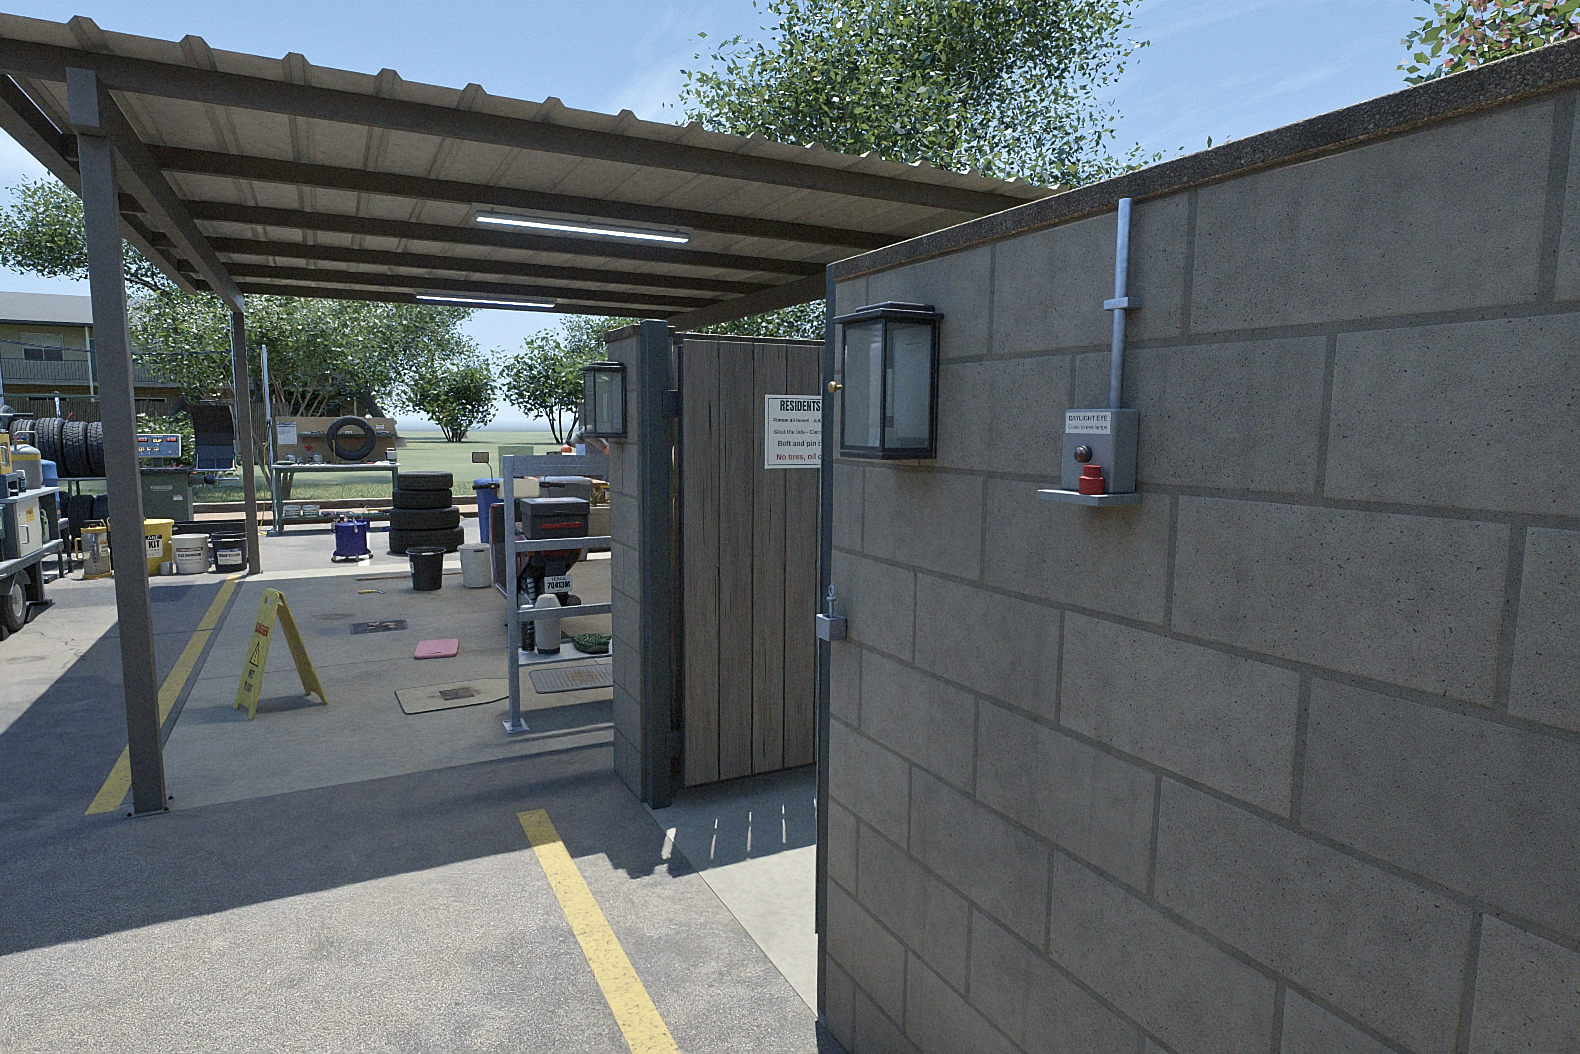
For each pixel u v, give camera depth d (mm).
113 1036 2163
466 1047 2135
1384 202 967
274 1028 2196
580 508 5610
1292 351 1067
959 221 5623
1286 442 1079
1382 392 978
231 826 3278
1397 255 958
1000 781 1578
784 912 2734
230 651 5727
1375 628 997
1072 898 1435
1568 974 854
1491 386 887
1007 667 1548
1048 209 1394
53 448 8766
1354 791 1027
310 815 3374
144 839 3171
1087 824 1399
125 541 3255
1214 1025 1209
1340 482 1023
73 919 2664
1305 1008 1092
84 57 3064
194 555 8546
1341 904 1046
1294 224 1057
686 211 5301
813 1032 2197
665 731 3433
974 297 1579
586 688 4981
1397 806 986
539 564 5719
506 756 3981
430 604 7228
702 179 4666
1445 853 945
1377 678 998
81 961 2459
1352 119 982
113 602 7204
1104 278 1315
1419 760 963
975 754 1640
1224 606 1164
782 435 3443
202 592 7644
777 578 3503
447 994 2331
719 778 3493
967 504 1624
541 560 5719
